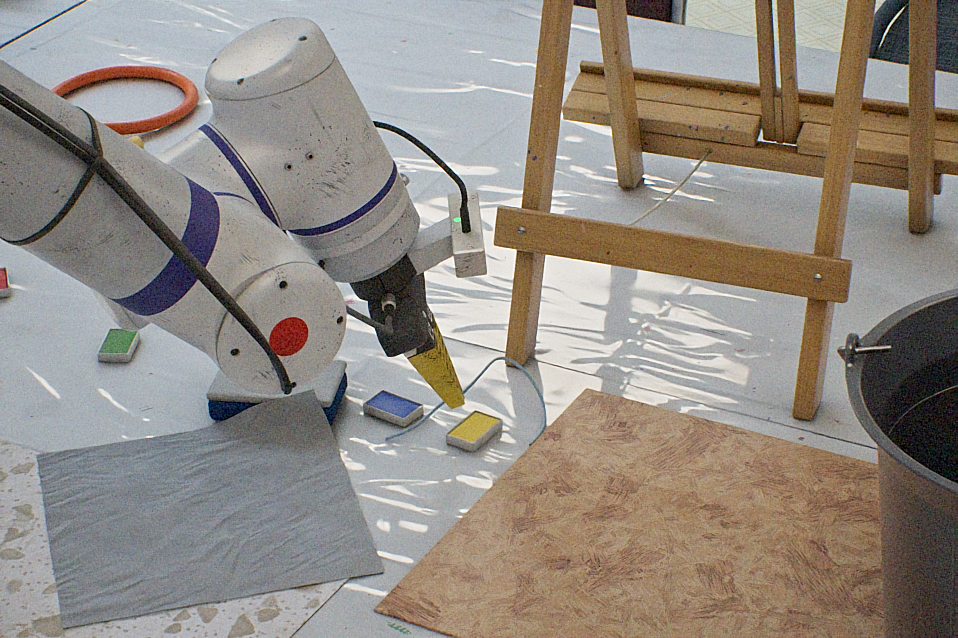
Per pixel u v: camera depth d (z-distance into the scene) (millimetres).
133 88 2548
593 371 1980
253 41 1691
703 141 2253
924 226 2177
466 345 2026
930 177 2151
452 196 1805
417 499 1816
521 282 1974
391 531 1778
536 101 1944
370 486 1834
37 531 1791
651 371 1977
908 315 1590
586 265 2151
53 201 1422
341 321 1565
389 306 1761
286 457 1872
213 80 1670
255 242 1534
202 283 1463
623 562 1728
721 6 4625
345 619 1680
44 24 2724
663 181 2302
